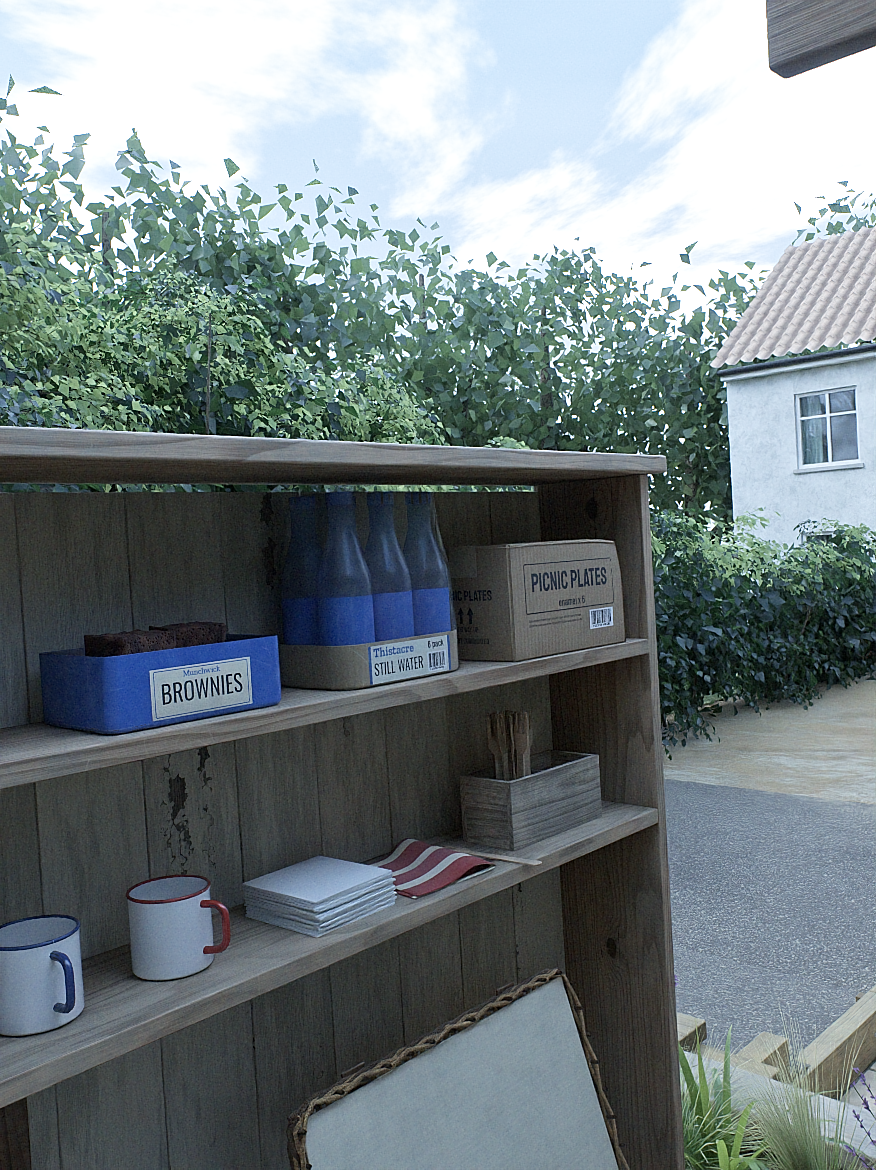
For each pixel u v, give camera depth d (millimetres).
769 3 535
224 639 1072
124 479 1081
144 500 1141
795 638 13742
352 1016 1339
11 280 5374
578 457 1361
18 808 1031
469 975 1503
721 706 13338
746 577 13939
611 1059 1619
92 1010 948
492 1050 1234
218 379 7462
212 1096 1184
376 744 1382
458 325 24008
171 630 1040
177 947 1004
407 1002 1411
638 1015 1580
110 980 1015
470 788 1407
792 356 24245
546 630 1367
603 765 1596
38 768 855
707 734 11461
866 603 14992
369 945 1114
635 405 28602
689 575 11722
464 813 1417
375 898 1163
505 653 1331
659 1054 1558
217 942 1099
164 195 17932
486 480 1455
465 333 26910
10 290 5456
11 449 815
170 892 1077
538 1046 1285
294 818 1280
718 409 25430
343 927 1121
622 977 1596
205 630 1061
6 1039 900
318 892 1122
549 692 1655
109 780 1102
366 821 1365
